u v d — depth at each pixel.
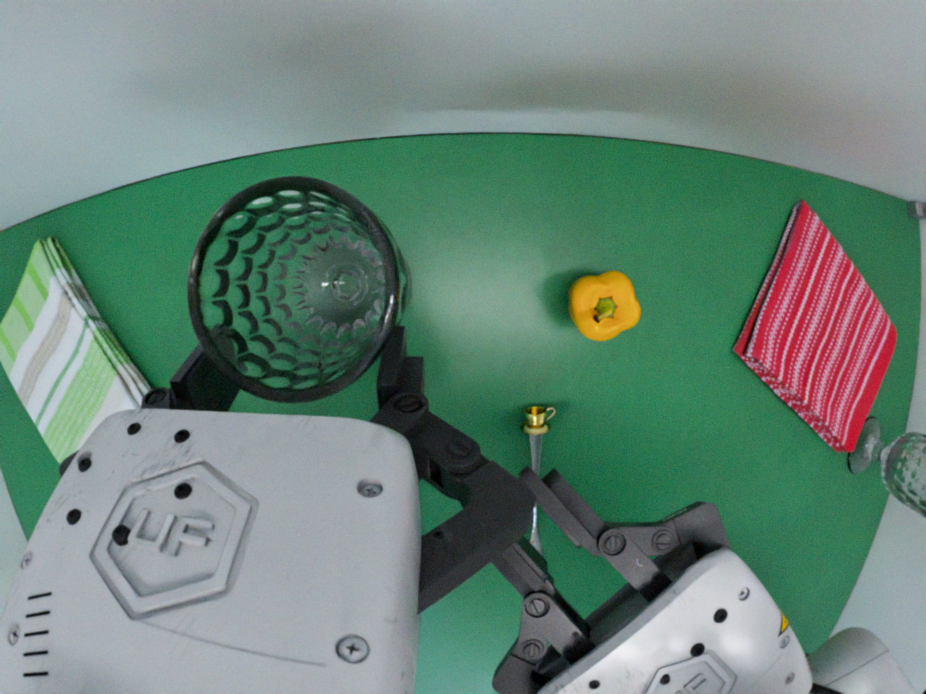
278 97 0.189
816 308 0.304
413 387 0.144
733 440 0.329
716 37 0.127
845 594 0.393
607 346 0.309
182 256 0.282
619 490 0.328
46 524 0.062
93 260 0.276
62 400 0.277
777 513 0.348
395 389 0.134
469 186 0.287
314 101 0.203
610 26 0.135
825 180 0.296
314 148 0.277
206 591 0.058
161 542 0.065
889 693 0.087
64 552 0.057
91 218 0.271
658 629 0.116
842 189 0.299
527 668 0.139
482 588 0.336
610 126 0.261
